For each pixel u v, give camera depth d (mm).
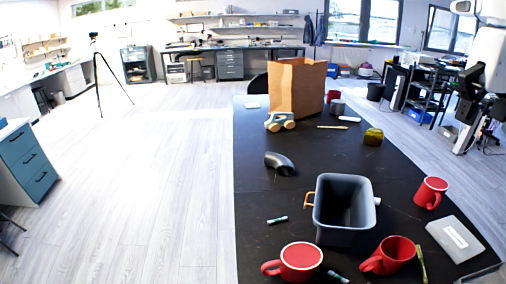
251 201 745
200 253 1278
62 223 1387
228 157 2216
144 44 4635
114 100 3839
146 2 4063
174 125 2853
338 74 5188
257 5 4374
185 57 4933
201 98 3767
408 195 750
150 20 4326
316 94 1314
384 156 976
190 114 3162
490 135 2433
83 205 1577
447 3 4357
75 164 2071
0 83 2609
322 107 1406
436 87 2757
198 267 1187
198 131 2701
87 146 2393
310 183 824
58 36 3814
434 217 648
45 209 1488
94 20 4106
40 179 1512
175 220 1510
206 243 1348
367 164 924
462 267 465
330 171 886
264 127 1226
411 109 3144
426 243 561
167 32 4541
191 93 4028
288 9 4285
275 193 779
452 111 3418
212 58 5013
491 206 1496
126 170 2010
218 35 4668
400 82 3091
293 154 995
